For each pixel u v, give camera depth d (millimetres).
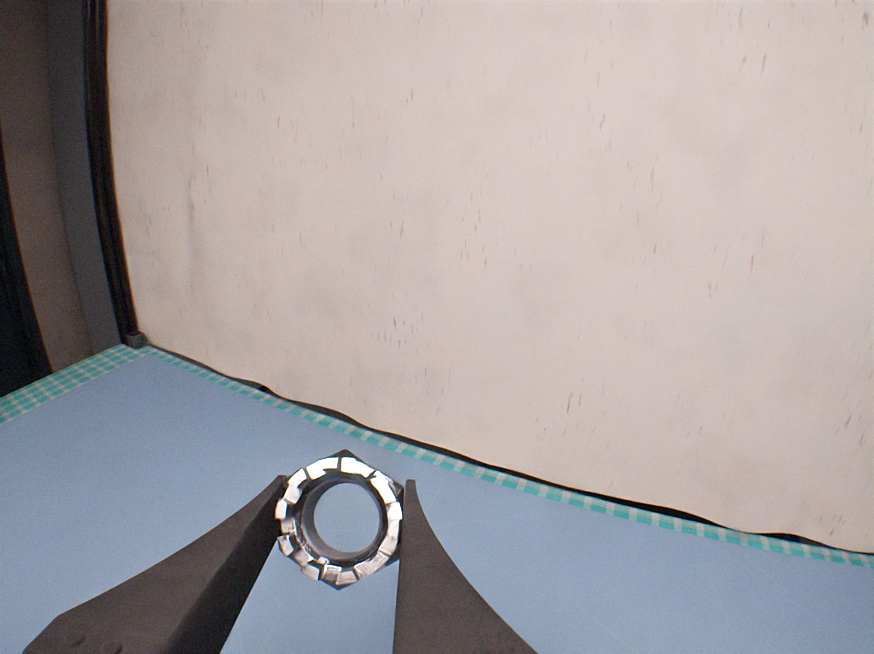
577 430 464
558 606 344
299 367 607
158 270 680
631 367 417
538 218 410
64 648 58
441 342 500
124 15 522
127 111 583
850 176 278
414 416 553
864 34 234
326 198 501
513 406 490
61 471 424
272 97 472
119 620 70
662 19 300
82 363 671
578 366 440
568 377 448
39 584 284
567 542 414
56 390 581
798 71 273
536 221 411
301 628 310
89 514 376
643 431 435
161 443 505
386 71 409
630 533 424
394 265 485
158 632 70
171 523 390
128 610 74
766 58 279
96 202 644
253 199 541
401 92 411
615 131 351
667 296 380
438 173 430
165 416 560
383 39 398
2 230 1135
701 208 342
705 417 408
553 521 442
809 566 358
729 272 353
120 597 78
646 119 336
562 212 397
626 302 398
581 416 457
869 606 298
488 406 502
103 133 608
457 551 401
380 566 136
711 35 288
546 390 466
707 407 403
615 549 404
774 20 265
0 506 350
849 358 323
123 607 75
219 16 464
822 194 296
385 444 554
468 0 356
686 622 320
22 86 1058
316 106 462
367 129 440
